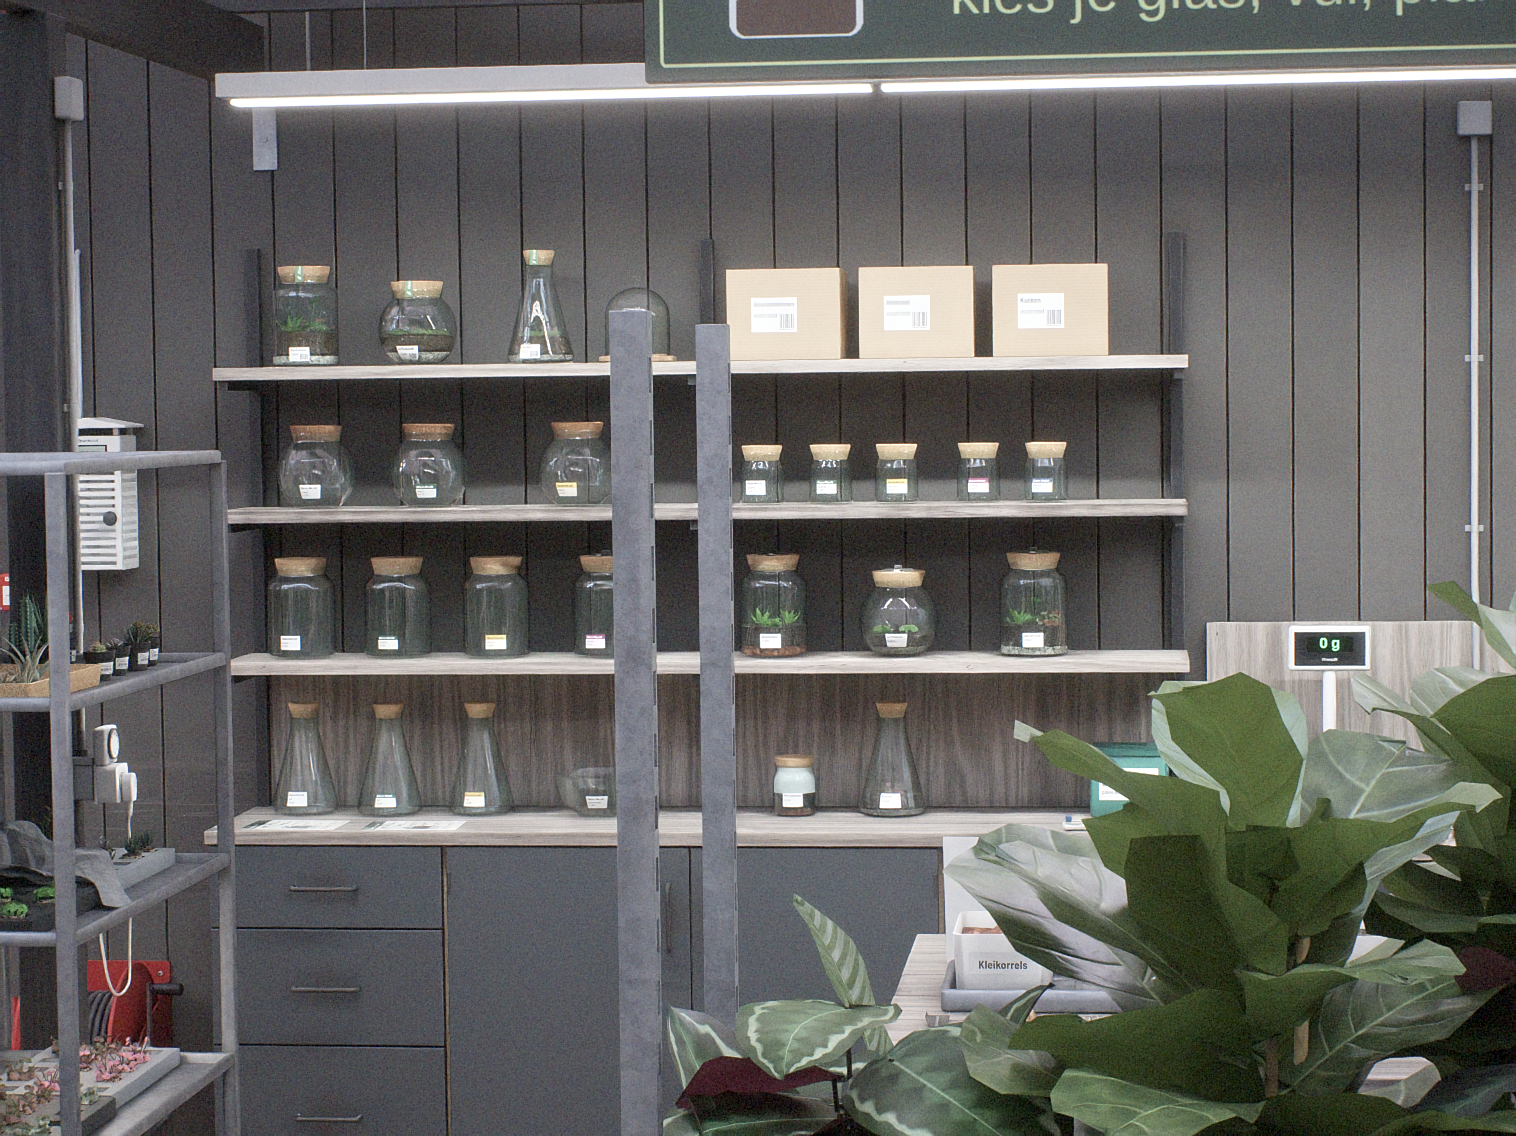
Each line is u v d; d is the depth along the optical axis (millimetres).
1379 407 7243
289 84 6443
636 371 2558
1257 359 7268
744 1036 2657
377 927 7098
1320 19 3099
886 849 6963
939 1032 2706
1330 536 7271
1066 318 7028
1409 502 7247
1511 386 7208
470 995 7083
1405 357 7230
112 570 7592
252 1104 7152
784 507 7089
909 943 6968
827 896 6982
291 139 7488
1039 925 2753
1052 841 2874
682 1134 2737
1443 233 7207
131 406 7565
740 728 7424
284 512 7216
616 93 6375
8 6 5743
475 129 7437
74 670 5325
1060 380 7319
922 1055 2689
